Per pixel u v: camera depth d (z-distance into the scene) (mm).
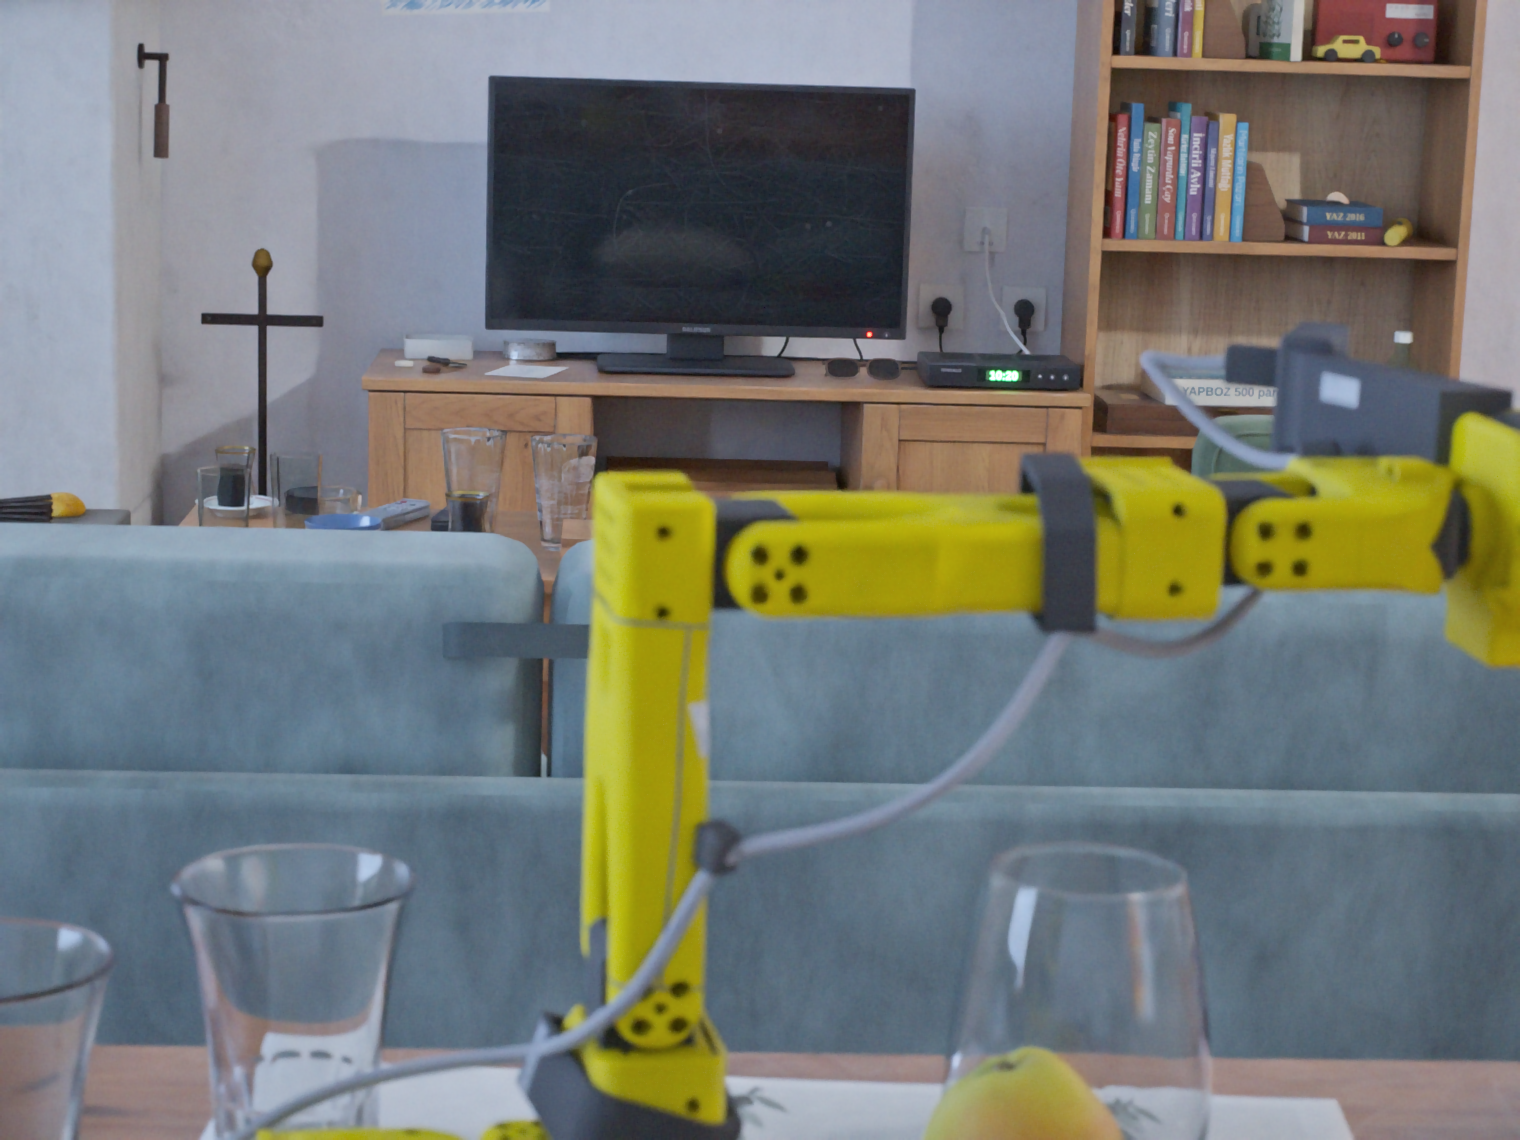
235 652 2098
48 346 4830
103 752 2107
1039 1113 904
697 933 760
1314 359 857
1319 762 2153
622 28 5271
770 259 5116
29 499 4695
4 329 4821
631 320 5124
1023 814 2084
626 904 754
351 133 5282
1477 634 814
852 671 2123
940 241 5371
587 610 2112
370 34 5251
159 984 2073
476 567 2128
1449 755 2157
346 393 5369
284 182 5292
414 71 5267
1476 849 2103
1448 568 804
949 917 2093
